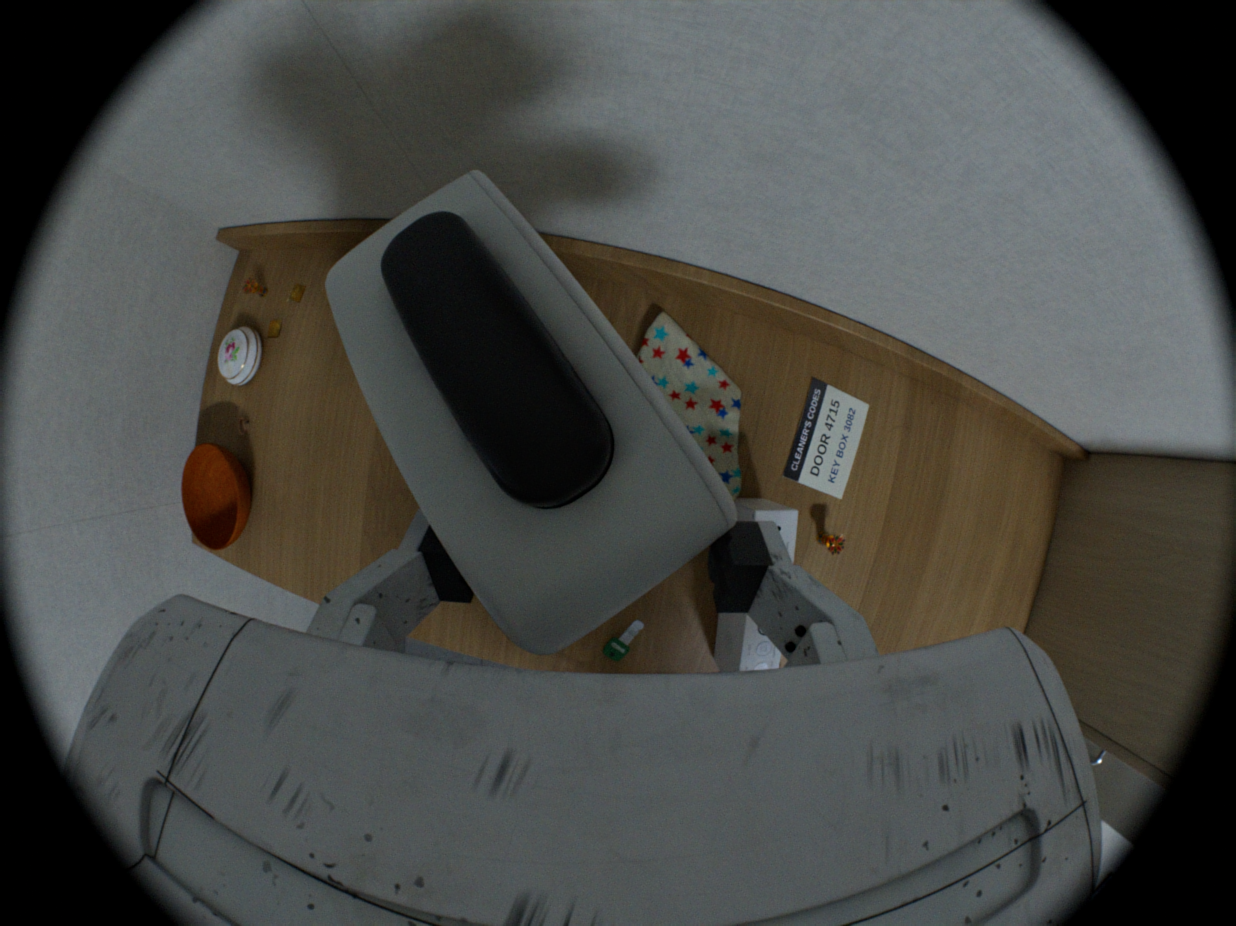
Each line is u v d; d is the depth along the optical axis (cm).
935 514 41.2
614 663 40.4
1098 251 10.1
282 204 26.9
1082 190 7.8
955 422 40.6
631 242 31.8
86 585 17.9
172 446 32.3
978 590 42.5
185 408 33.6
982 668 5.4
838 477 40.0
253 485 37.2
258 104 12.4
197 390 35.2
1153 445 22.6
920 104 9.8
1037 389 30.2
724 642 37.6
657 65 12.7
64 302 11.1
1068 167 7.4
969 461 41.1
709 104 14.6
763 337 38.9
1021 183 10.4
